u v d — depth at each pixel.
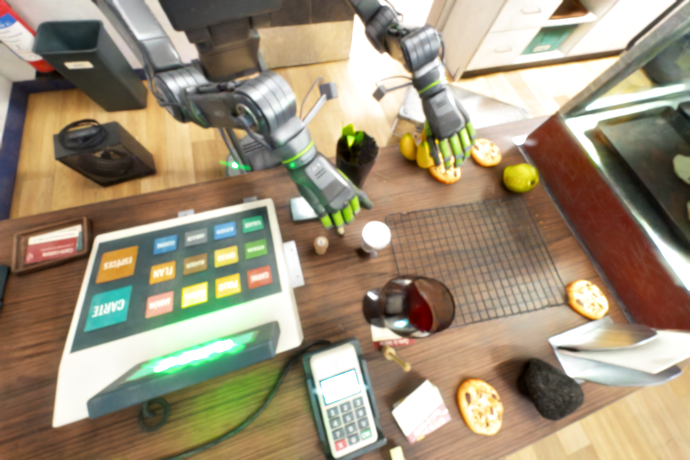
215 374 0.282
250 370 0.431
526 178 0.557
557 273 0.532
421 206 0.579
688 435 1.273
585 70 2.279
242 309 0.385
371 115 1.839
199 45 0.735
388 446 0.411
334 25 1.734
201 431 0.395
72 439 0.377
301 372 0.437
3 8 1.172
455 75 2.036
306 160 0.343
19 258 0.451
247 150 1.338
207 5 0.547
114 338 0.356
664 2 1.882
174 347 0.356
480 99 1.510
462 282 0.523
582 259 0.570
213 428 0.398
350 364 0.389
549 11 1.657
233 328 0.372
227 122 0.380
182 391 0.411
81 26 1.351
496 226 0.579
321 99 0.354
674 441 1.257
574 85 2.187
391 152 0.627
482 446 0.423
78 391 0.327
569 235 0.590
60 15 1.329
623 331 0.461
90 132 1.202
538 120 0.718
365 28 0.653
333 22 1.715
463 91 1.521
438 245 0.548
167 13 0.526
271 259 0.432
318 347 0.453
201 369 0.280
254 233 0.460
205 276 0.411
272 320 0.381
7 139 1.423
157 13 1.438
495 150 0.640
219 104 0.350
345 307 0.483
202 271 0.416
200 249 0.439
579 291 0.525
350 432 0.375
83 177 1.457
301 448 0.399
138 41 0.422
